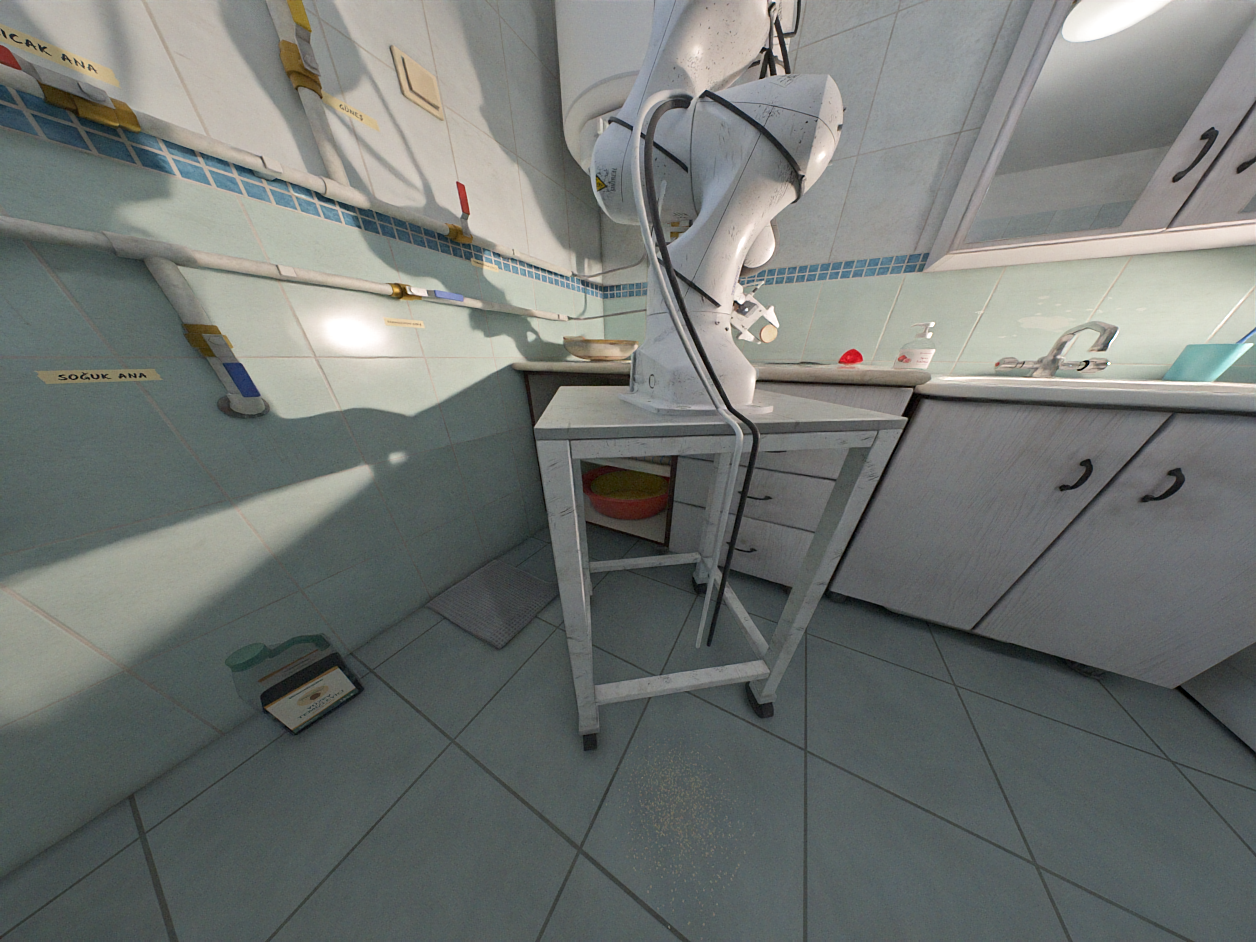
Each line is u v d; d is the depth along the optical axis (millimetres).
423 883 427
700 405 333
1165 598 558
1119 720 628
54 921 396
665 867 442
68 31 338
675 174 310
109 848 455
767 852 457
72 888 420
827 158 290
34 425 374
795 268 951
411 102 601
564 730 603
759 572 899
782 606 908
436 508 859
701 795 515
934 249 783
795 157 279
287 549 605
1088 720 628
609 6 575
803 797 514
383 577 779
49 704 427
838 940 388
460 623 832
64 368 381
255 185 469
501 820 486
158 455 453
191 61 402
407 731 599
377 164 581
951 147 725
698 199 328
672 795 515
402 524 788
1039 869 444
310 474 607
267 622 606
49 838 453
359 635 764
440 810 496
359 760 556
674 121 287
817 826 482
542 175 889
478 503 980
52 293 364
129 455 433
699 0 249
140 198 395
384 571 778
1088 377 783
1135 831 480
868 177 804
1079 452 527
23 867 437
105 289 390
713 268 336
